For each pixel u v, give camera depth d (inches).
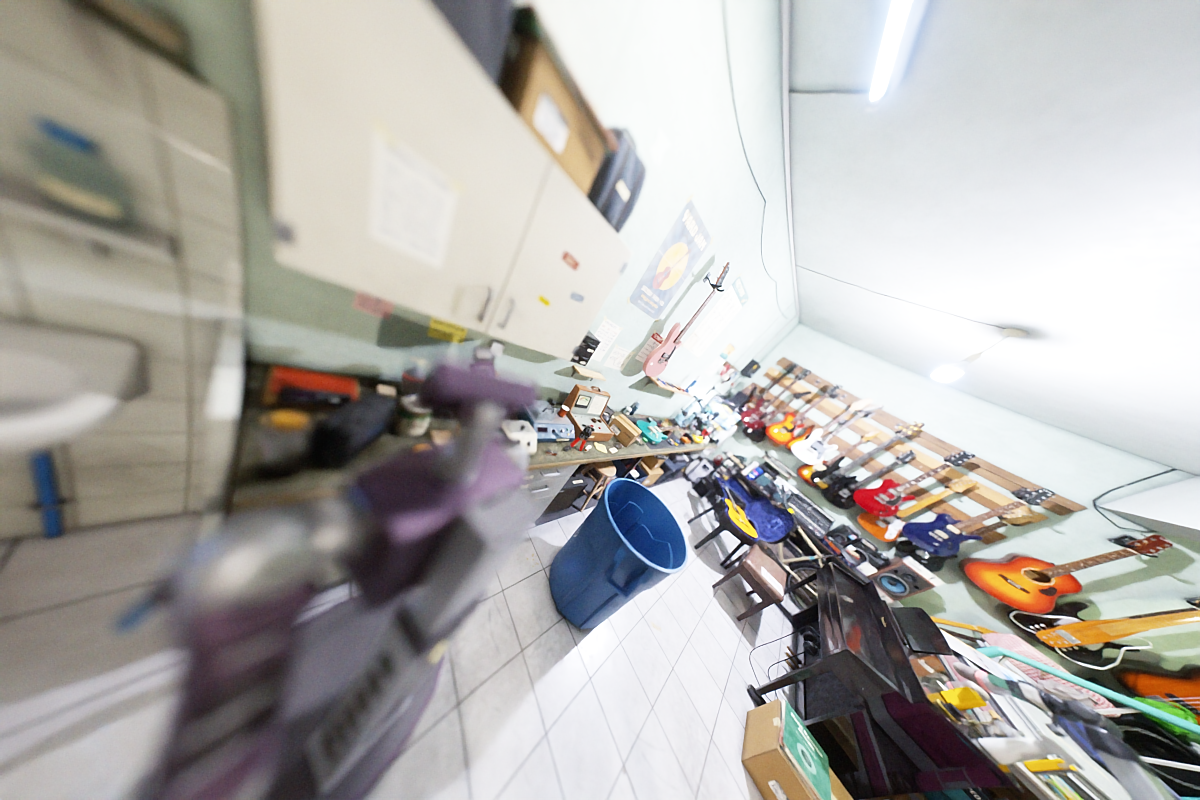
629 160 39.71
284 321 38.39
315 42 21.69
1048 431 115.05
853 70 49.53
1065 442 113.40
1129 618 105.03
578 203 36.22
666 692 67.71
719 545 134.93
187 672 14.99
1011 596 113.09
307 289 37.37
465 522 18.62
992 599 120.49
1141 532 107.18
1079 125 43.38
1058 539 113.65
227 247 32.62
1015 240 58.54
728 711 73.94
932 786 63.41
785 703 71.74
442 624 22.64
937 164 53.69
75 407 27.95
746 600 113.53
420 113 25.25
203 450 44.01
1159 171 44.33
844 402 144.61
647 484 136.70
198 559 14.63
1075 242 54.84
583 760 51.47
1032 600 111.17
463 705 47.70
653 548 71.72
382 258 29.51
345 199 26.00
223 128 28.72
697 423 160.82
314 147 23.82
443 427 48.00
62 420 27.02
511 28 30.33
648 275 67.53
